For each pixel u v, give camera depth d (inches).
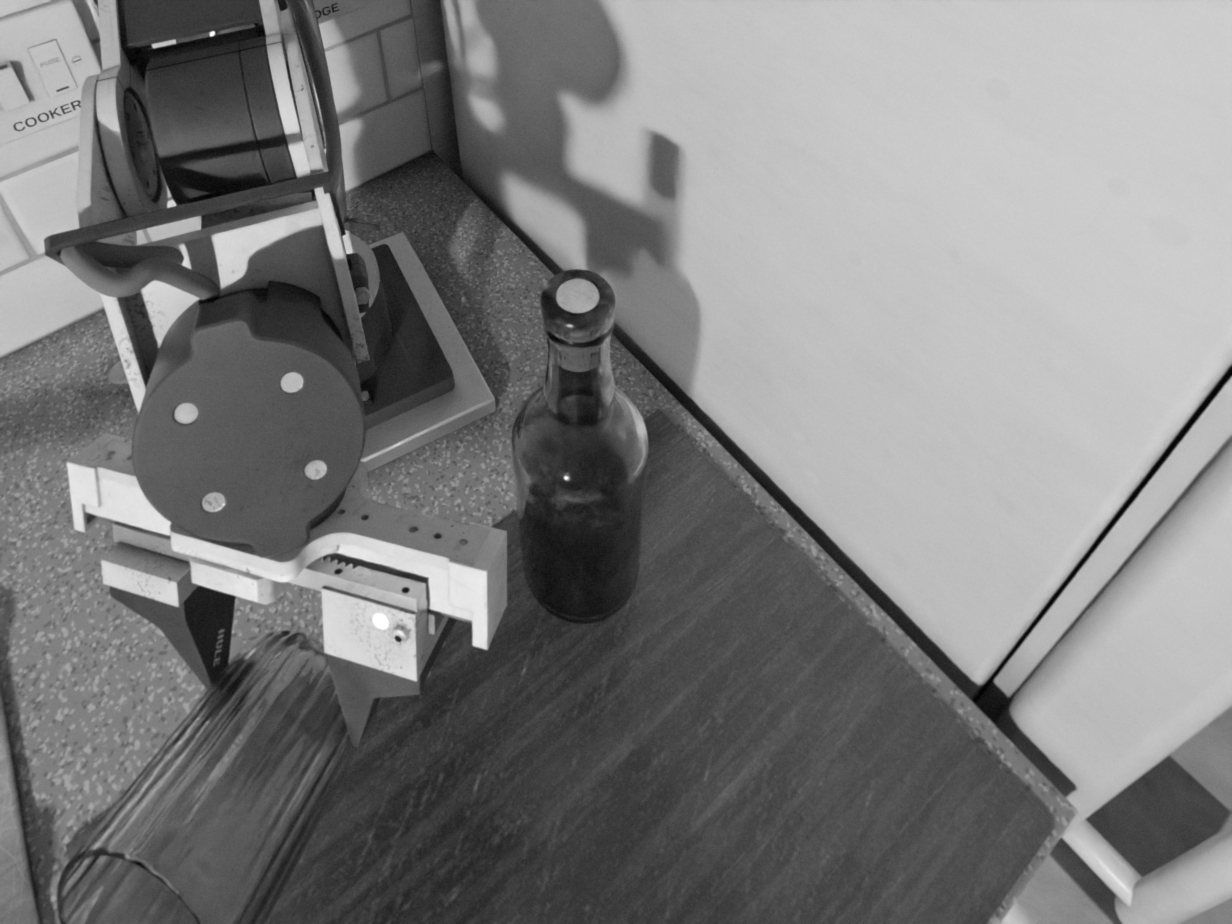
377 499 21.43
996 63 11.92
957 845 15.50
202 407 8.79
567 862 15.59
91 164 9.80
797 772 16.47
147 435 8.69
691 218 20.01
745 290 19.29
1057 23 10.97
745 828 15.84
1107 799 16.09
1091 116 11.07
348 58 27.75
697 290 21.04
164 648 18.92
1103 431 12.77
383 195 30.43
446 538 11.93
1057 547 14.42
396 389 22.59
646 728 17.16
